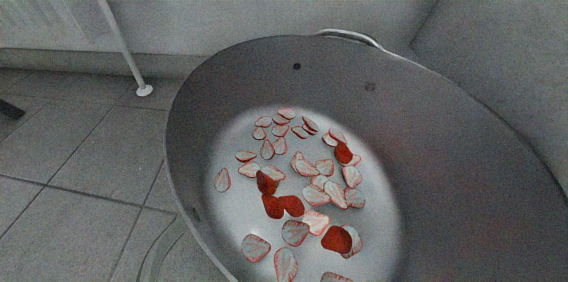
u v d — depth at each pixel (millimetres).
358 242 243
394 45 387
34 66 657
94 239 278
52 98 536
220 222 278
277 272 229
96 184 340
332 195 281
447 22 300
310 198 284
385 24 366
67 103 515
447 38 298
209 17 426
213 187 316
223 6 404
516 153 159
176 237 150
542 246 122
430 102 235
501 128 172
